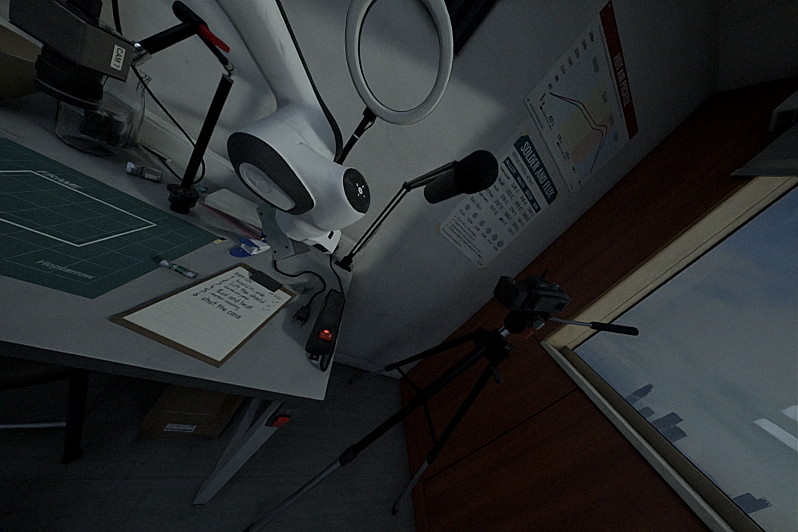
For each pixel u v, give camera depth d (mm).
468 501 730
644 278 763
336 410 968
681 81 773
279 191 222
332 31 511
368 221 802
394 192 766
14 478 394
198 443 601
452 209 853
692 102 831
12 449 414
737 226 723
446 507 773
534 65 645
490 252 1017
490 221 922
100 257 269
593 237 913
